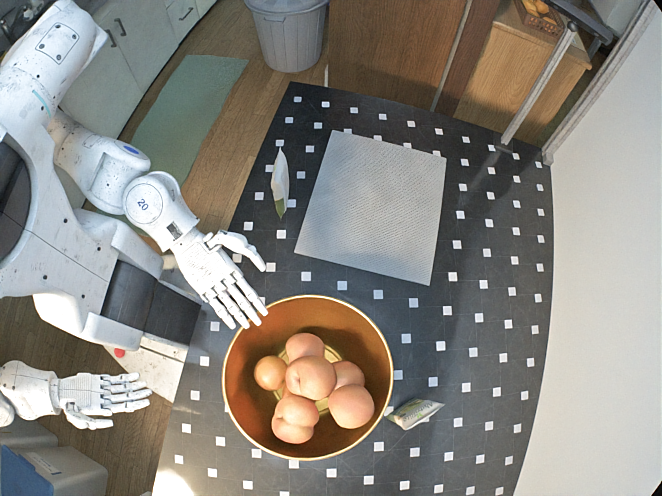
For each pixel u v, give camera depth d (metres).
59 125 0.453
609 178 0.612
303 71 1.970
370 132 0.951
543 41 0.893
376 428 0.699
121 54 1.486
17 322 1.432
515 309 0.786
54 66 0.264
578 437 0.500
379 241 0.839
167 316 0.736
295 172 0.905
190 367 0.739
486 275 0.816
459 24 1.020
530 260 0.829
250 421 0.620
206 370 0.738
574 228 0.749
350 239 0.841
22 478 0.750
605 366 0.503
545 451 0.590
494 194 0.892
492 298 0.796
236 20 2.178
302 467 0.668
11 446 0.876
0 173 0.250
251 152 1.766
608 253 0.585
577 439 0.501
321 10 1.608
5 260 0.273
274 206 0.872
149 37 1.651
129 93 1.686
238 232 0.849
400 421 0.575
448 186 0.897
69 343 1.416
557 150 0.893
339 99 0.992
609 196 0.607
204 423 0.696
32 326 1.431
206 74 1.963
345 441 0.599
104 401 0.500
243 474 0.659
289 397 0.615
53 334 1.425
